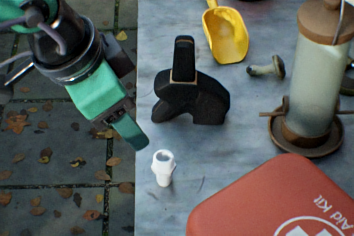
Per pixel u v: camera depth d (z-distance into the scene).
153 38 1.088
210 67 1.038
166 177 0.864
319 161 0.907
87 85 0.637
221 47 1.068
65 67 0.617
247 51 1.037
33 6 0.561
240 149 0.923
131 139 0.713
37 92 2.195
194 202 0.861
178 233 0.829
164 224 0.838
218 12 1.082
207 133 0.943
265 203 0.758
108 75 0.634
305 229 0.734
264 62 1.046
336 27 0.765
